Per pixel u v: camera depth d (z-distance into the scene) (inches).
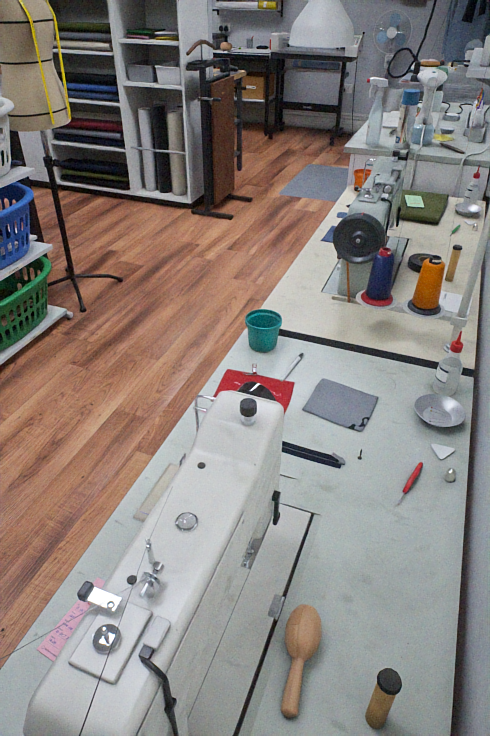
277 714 25.23
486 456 36.39
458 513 34.69
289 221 154.46
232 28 236.52
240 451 25.17
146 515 34.28
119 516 34.37
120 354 100.31
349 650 27.64
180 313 112.48
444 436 40.46
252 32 234.46
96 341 103.80
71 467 77.38
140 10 146.57
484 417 40.96
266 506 28.33
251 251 137.70
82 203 165.64
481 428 41.12
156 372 95.85
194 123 150.31
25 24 85.58
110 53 142.97
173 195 162.95
